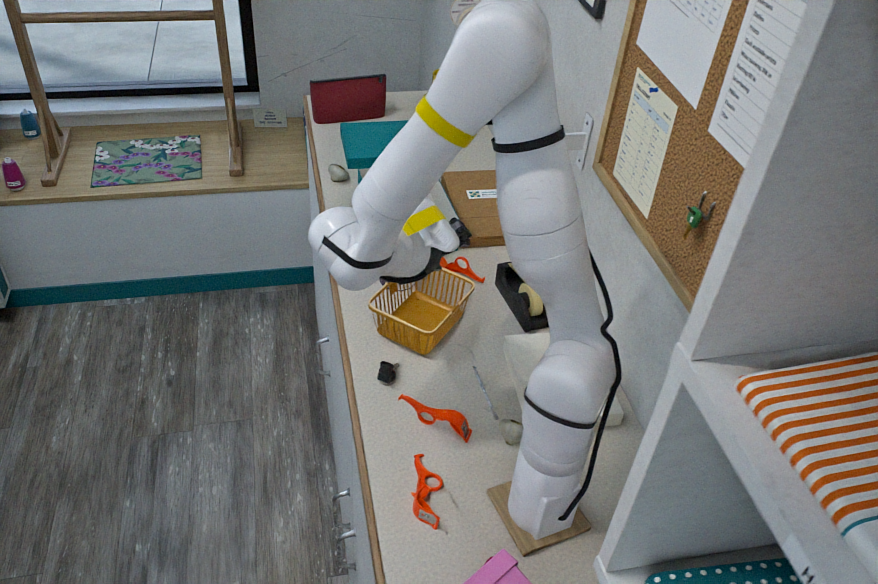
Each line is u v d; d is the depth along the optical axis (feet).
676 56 3.472
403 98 7.015
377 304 4.833
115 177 8.414
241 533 6.834
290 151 9.074
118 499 7.021
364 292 4.914
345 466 5.378
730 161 3.132
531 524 3.572
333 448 7.064
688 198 3.477
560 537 3.610
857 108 1.368
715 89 3.195
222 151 8.981
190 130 9.306
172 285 9.106
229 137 8.795
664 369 3.919
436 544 3.576
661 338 3.923
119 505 6.974
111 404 7.860
